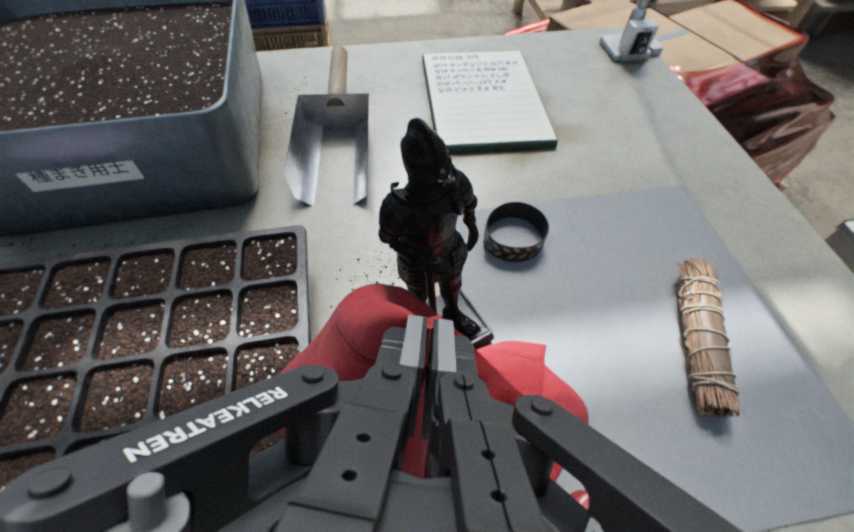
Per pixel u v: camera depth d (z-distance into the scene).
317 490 0.064
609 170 0.530
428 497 0.073
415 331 0.134
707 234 0.471
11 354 0.335
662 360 0.386
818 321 0.413
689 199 0.501
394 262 0.445
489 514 0.064
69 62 0.459
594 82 0.639
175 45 0.494
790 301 0.425
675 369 0.381
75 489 0.065
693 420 0.356
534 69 0.657
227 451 0.080
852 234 1.374
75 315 0.357
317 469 0.068
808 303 0.424
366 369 0.180
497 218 0.473
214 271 0.381
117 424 0.307
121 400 0.315
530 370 0.359
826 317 0.416
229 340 0.339
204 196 0.461
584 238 0.465
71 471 0.068
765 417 0.358
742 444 0.346
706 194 0.509
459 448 0.077
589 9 1.198
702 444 0.345
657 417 0.357
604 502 0.081
